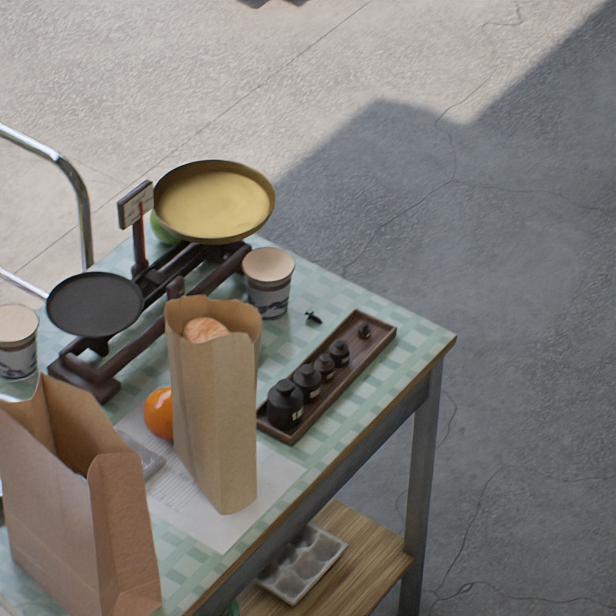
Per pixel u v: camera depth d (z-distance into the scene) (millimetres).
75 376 2792
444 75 4795
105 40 4898
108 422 2304
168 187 2952
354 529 3319
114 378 2790
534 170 4490
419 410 3012
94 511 2271
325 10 5025
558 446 3780
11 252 4227
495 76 4794
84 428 2380
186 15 4996
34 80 4752
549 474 3720
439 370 2950
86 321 2716
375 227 4314
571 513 3640
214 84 4749
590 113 4674
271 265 2875
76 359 2778
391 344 2885
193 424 2529
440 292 4141
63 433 2432
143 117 4635
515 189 4431
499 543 3579
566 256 4243
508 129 4617
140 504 2326
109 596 2401
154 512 2611
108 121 4620
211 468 2565
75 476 2227
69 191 4402
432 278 4177
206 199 2941
